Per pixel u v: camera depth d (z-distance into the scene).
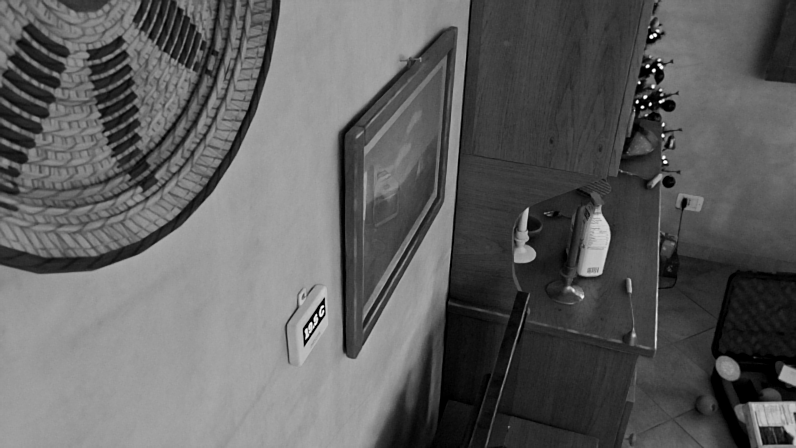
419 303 1.379
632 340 1.543
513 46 1.316
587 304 1.668
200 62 0.481
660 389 2.678
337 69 0.749
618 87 1.293
